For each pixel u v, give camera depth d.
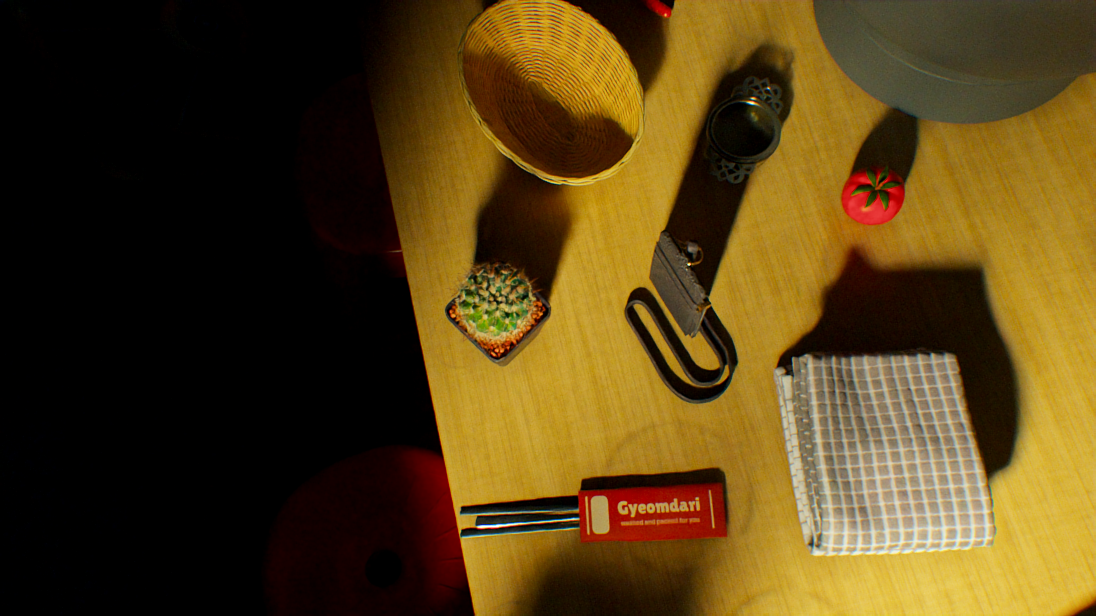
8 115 1.885
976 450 0.843
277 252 1.791
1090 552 0.881
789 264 0.970
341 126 1.354
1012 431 0.915
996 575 0.876
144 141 1.866
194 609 1.598
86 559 1.626
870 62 0.987
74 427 1.695
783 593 0.872
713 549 0.885
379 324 1.745
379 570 1.611
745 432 0.918
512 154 0.950
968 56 0.833
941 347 0.941
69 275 1.783
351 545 1.177
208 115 1.714
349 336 1.572
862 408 0.861
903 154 1.006
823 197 0.992
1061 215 0.982
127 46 1.515
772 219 0.986
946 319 0.950
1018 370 0.933
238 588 1.607
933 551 0.882
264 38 1.513
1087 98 1.021
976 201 0.988
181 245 1.798
